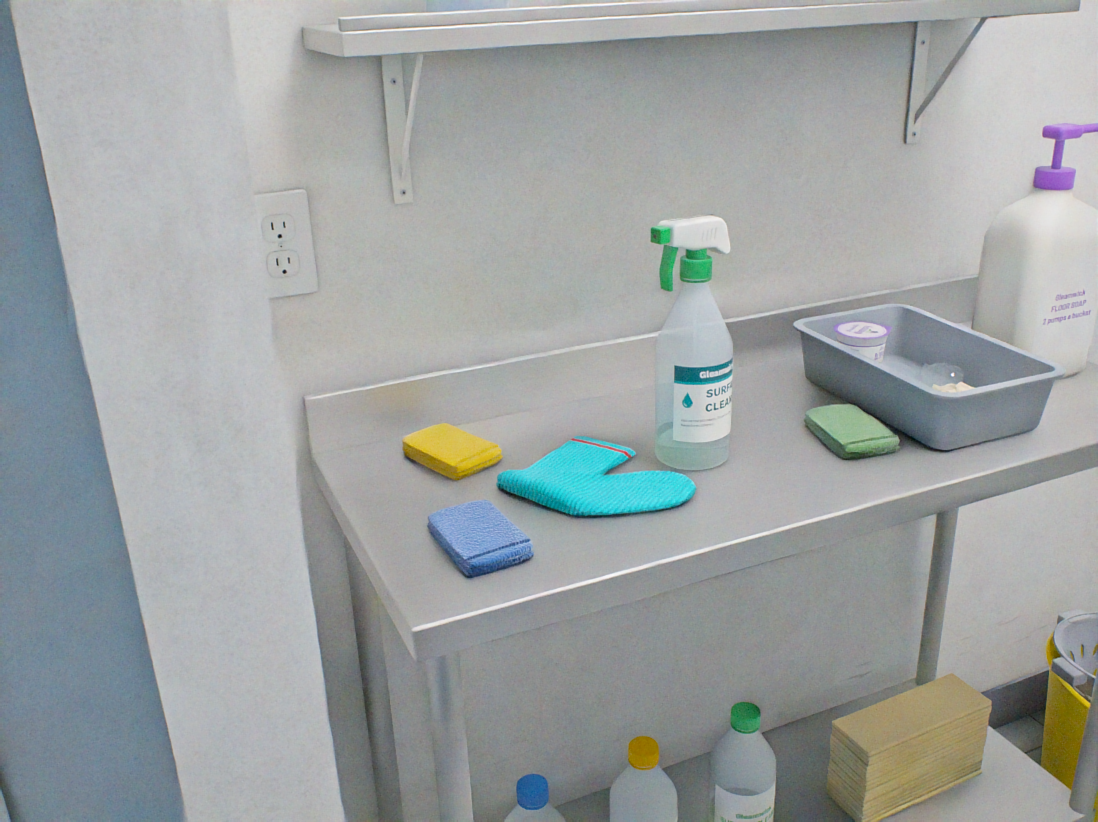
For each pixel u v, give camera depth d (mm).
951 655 1868
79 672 1203
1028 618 1926
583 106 1216
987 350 1266
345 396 1192
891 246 1481
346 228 1152
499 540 964
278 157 1096
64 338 1071
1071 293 1283
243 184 678
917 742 1476
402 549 997
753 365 1419
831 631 1713
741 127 1313
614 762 1612
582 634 1495
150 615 755
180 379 705
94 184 642
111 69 624
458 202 1194
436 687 941
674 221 1042
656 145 1273
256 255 697
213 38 641
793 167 1366
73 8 605
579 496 1042
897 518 1073
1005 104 1476
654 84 1243
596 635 1507
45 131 621
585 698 1541
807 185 1385
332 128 1108
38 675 1184
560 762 1565
